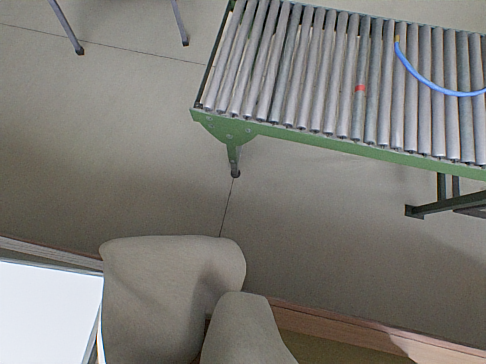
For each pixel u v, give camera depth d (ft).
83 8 4.627
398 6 4.808
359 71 2.141
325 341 1.300
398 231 3.493
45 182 3.607
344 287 3.257
